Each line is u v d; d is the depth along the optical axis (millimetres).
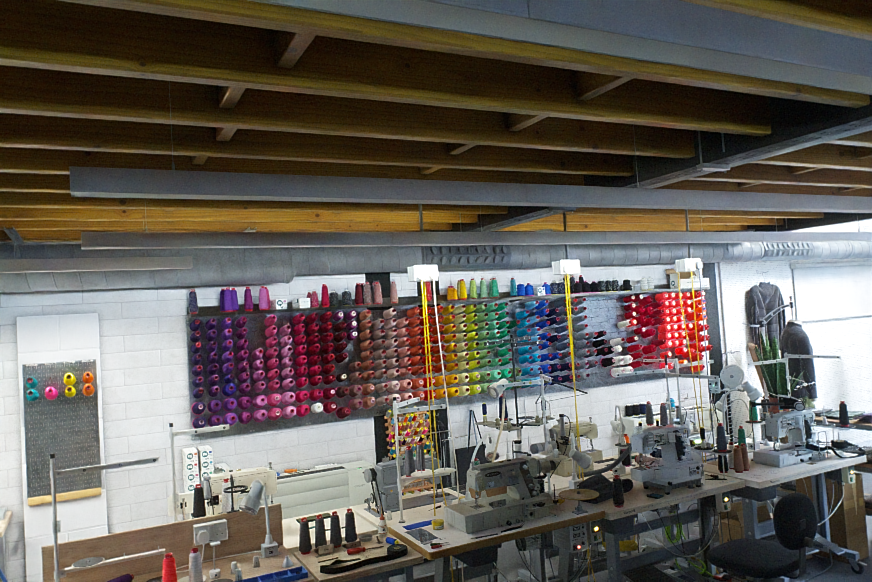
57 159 2525
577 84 2203
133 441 4458
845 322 7870
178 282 4336
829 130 2302
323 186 2000
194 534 3097
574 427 4560
